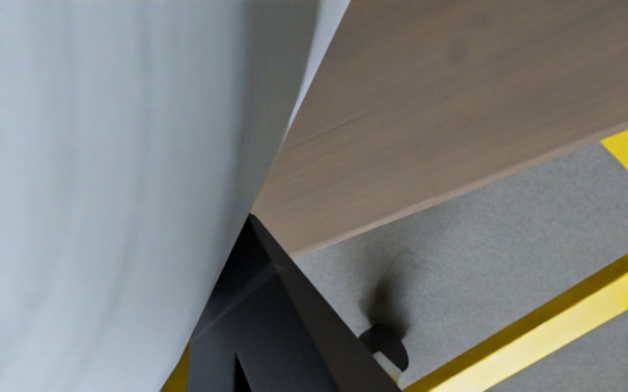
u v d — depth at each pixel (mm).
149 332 87
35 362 93
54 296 87
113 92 74
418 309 1265
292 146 193
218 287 116
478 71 174
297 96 106
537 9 165
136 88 74
